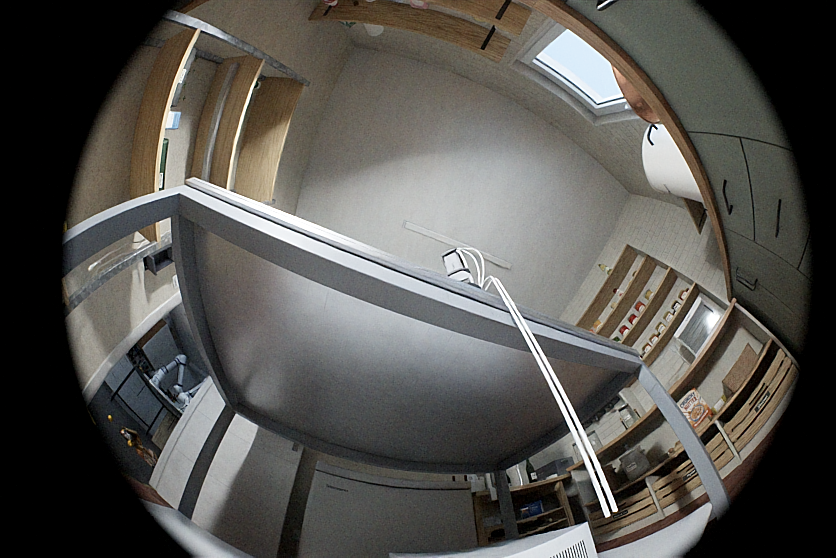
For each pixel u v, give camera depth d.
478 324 0.355
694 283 0.850
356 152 1.676
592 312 1.921
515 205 1.949
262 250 0.280
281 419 0.622
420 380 0.485
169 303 0.546
